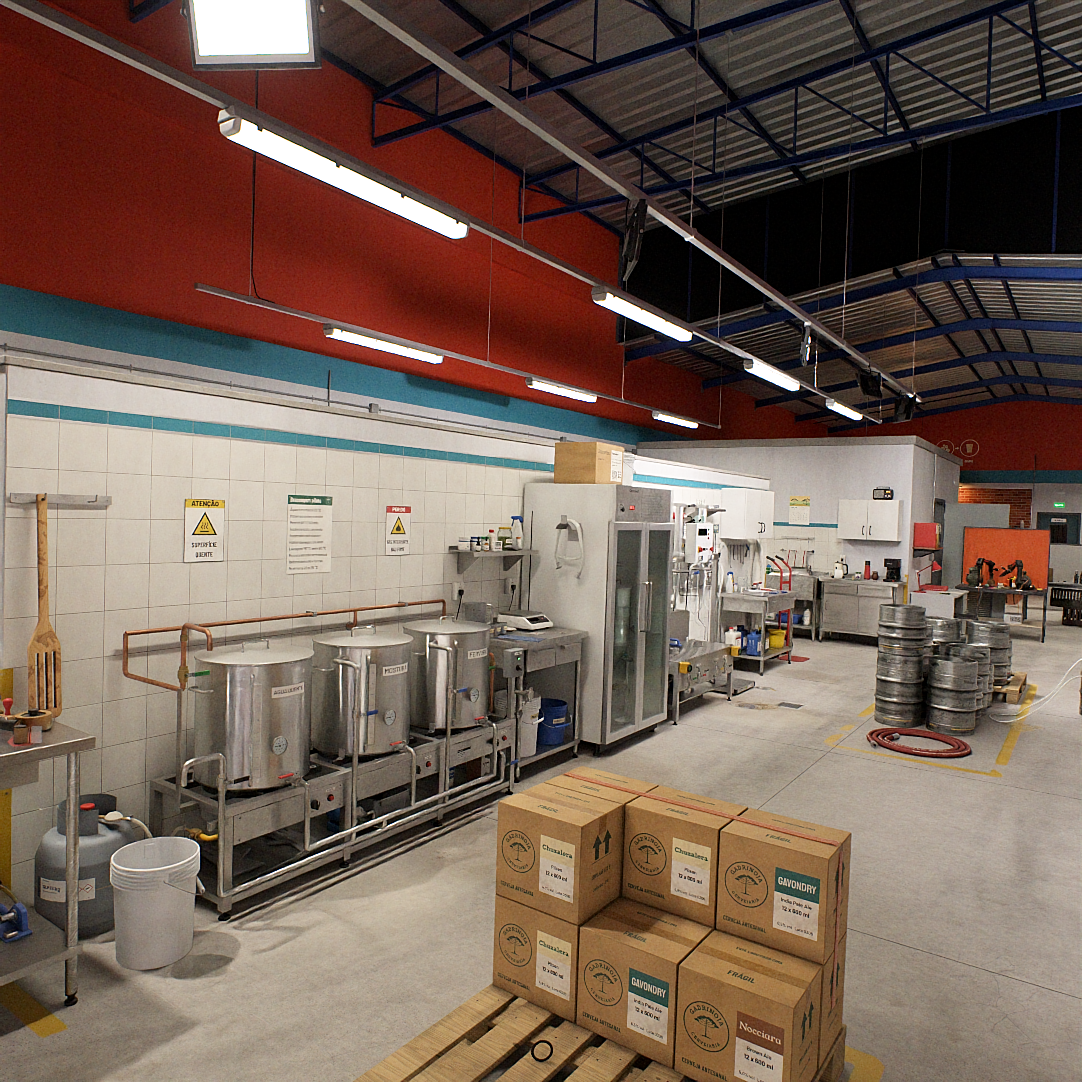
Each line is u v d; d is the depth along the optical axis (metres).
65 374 3.327
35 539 3.260
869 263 10.755
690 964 2.252
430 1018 2.676
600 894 2.545
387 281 8.777
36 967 2.563
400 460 4.937
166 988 2.784
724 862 2.435
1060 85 9.017
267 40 1.788
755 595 8.826
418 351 6.801
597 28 7.705
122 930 2.891
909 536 11.180
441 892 3.566
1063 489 20.292
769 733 6.411
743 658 9.822
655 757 5.676
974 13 7.587
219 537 3.941
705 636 8.883
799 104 9.198
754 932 2.381
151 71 2.551
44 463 3.276
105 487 3.482
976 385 18.070
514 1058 2.492
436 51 2.232
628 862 2.630
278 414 4.196
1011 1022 2.747
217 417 3.909
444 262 9.508
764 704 7.405
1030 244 9.695
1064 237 9.496
